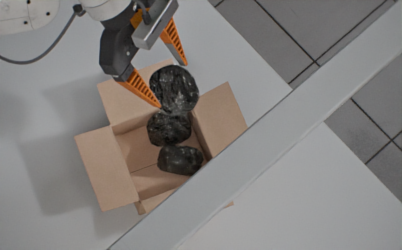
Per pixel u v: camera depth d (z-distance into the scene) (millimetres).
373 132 2877
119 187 1853
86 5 1529
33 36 2032
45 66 2015
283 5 2975
